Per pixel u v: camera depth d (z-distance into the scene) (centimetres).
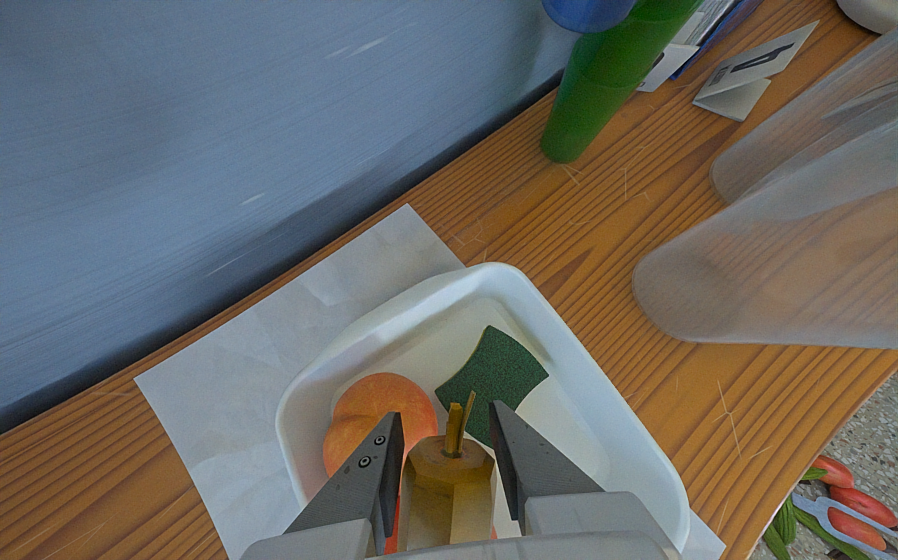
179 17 14.6
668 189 34.8
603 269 31.2
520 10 27.7
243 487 23.6
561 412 25.9
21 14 12.9
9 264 18.1
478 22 25.2
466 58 27.0
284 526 23.0
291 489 23.6
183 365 26.0
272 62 17.5
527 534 6.4
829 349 29.7
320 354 21.7
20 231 17.2
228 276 27.6
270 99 18.7
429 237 31.1
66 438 24.5
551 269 30.8
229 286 28.7
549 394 26.3
